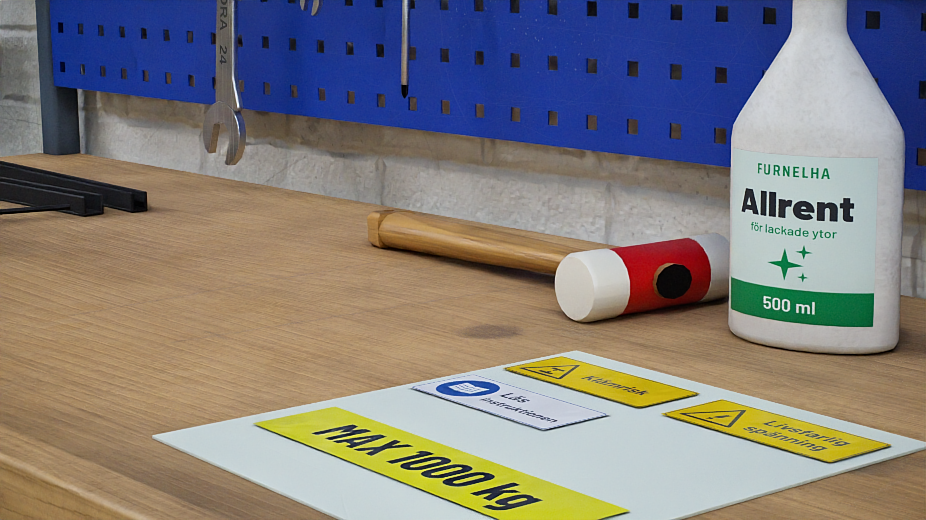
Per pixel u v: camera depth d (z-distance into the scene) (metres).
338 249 1.277
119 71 1.695
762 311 0.967
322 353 0.969
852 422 0.826
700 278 1.060
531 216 1.363
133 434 0.819
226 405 0.867
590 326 1.026
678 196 1.249
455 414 0.841
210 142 1.515
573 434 0.806
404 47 1.316
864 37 1.061
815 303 0.948
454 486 0.730
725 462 0.762
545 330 1.018
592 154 1.307
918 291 1.111
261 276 1.183
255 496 0.729
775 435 0.797
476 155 1.401
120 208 1.461
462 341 0.993
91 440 0.811
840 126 0.929
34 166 1.736
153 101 1.744
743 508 0.707
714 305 1.078
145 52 1.656
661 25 1.179
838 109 0.930
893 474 0.748
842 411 0.844
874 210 0.933
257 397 0.881
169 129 1.729
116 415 0.852
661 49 1.181
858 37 1.064
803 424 0.814
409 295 1.117
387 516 0.697
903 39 1.041
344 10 1.427
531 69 1.276
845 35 0.944
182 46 1.608
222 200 1.509
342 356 0.962
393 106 1.397
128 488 0.741
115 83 1.703
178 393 0.890
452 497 0.716
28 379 0.921
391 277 1.174
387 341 0.995
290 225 1.381
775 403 0.853
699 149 1.168
